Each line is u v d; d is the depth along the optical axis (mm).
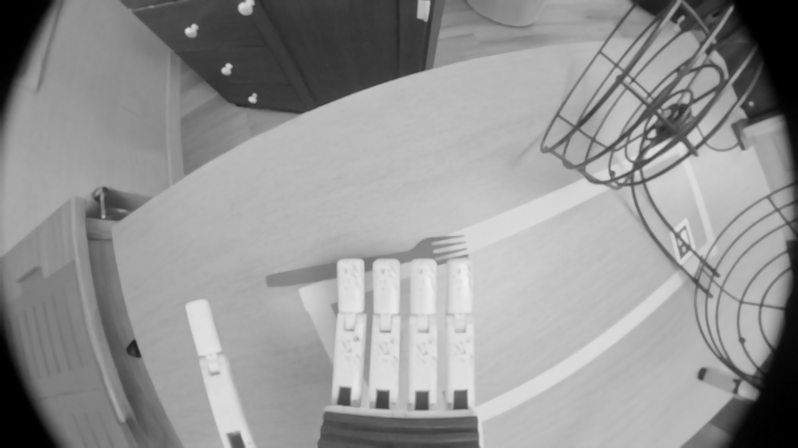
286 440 238
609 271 254
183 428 238
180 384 246
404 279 259
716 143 271
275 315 256
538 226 262
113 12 661
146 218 271
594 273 254
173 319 256
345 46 593
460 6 1190
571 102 278
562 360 244
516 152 271
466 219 264
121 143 712
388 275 141
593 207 263
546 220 262
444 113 277
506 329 251
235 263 263
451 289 139
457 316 139
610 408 233
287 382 248
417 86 281
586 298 252
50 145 417
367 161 272
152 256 265
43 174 391
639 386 234
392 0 417
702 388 225
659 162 268
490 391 243
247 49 631
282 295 258
